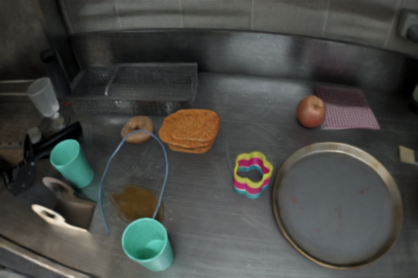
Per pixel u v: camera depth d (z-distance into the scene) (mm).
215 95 761
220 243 476
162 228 405
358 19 623
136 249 437
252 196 531
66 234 488
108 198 549
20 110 990
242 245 472
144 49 808
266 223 499
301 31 696
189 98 671
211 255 461
